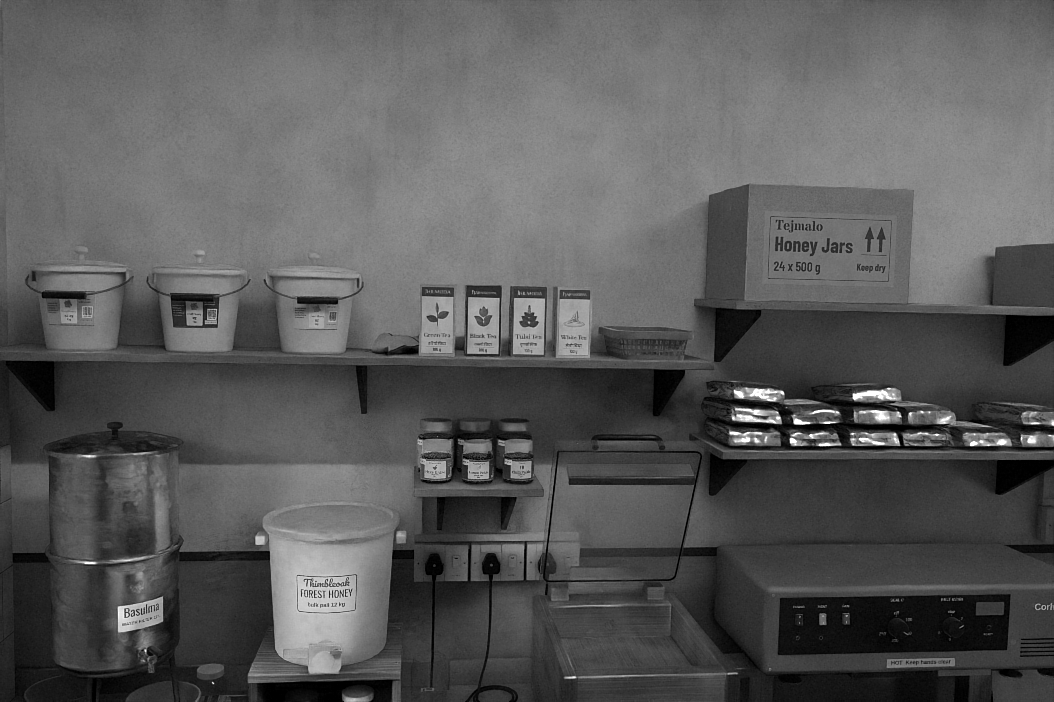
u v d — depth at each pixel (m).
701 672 1.753
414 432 2.185
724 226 2.080
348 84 2.110
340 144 2.118
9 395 2.079
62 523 1.772
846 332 2.284
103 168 2.065
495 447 2.209
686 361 1.990
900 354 2.303
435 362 1.929
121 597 1.782
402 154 2.135
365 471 2.180
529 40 2.147
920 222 2.284
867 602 1.944
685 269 2.228
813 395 2.287
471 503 2.213
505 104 2.152
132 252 2.086
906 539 2.342
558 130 2.170
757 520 2.295
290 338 1.950
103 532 1.762
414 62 2.122
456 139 2.145
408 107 2.128
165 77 2.065
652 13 2.173
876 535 2.332
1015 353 2.285
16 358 1.837
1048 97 2.296
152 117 2.069
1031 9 2.274
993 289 2.278
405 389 2.176
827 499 2.311
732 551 2.181
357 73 2.110
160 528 1.829
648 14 2.172
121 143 2.066
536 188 2.174
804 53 2.220
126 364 2.102
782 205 1.947
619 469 1.937
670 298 2.229
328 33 2.097
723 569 2.186
